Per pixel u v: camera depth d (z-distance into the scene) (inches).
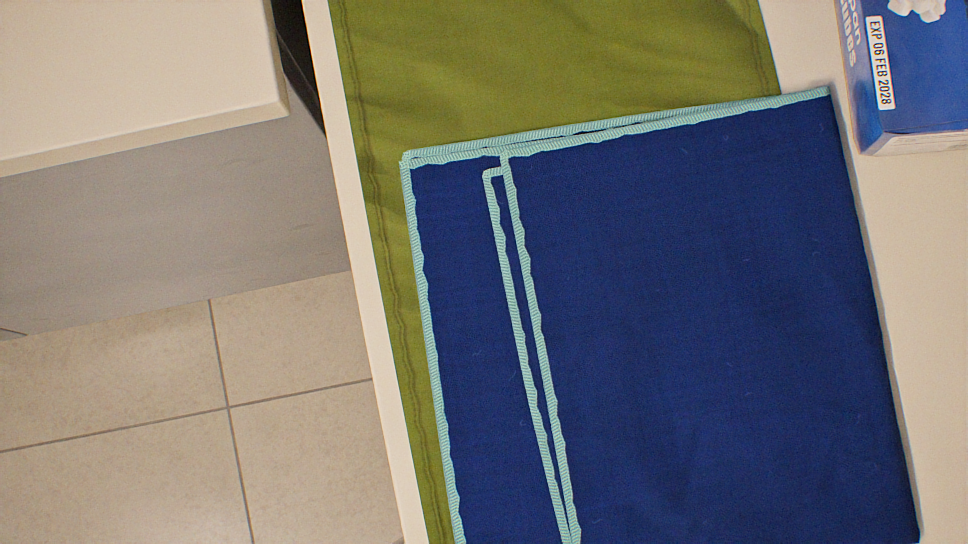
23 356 64.13
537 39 28.85
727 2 28.85
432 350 27.99
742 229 28.05
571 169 28.30
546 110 28.66
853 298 27.73
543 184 28.28
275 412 63.49
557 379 27.75
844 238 27.90
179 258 49.99
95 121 28.93
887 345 27.88
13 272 46.44
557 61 28.78
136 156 35.36
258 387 63.66
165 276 52.96
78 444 63.54
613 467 27.50
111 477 63.31
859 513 27.22
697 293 27.90
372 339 28.19
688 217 28.11
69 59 29.12
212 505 63.02
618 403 27.66
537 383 27.79
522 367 27.84
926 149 27.91
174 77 29.00
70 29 29.20
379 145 28.66
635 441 27.55
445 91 28.76
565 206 28.21
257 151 37.38
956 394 27.72
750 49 28.70
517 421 27.75
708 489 27.40
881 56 26.49
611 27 28.84
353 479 63.01
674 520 27.33
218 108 28.89
